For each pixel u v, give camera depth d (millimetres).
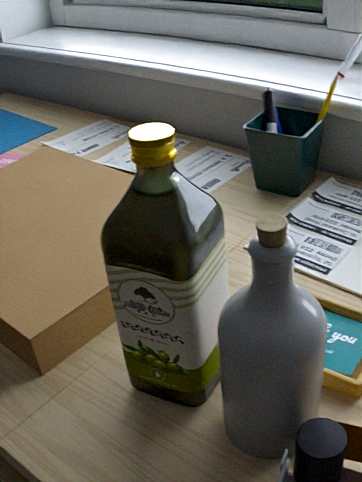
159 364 480
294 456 451
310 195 788
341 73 842
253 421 426
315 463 388
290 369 389
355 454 424
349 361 510
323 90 812
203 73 916
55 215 710
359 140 809
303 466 399
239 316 398
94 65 1058
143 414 503
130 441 479
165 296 430
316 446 392
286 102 827
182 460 458
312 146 801
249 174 862
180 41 1101
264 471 442
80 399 523
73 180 785
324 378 502
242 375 402
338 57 925
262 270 376
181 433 482
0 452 495
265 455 447
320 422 410
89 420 501
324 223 725
